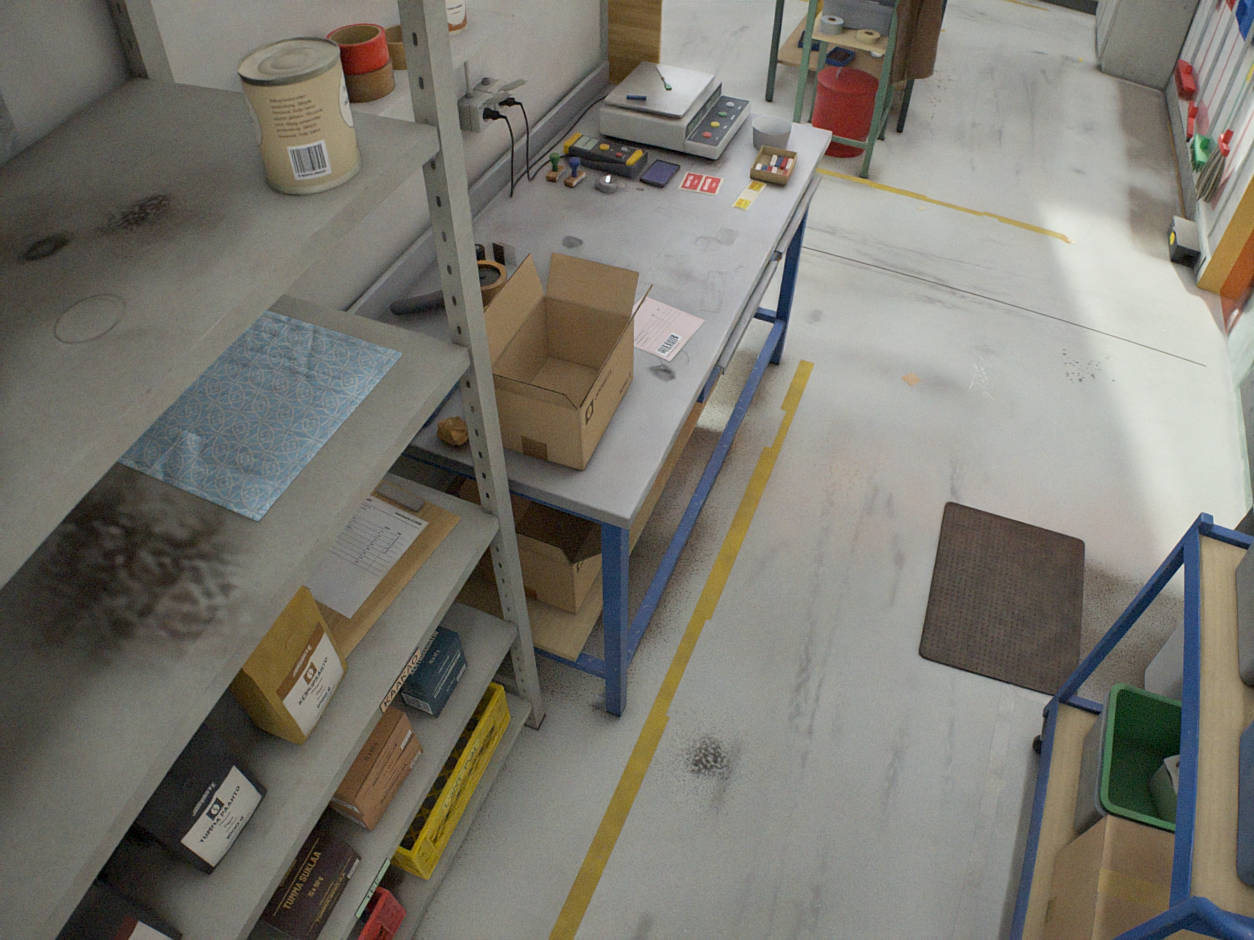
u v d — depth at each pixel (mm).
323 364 1145
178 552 943
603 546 1601
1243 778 1119
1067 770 1826
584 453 1503
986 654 2260
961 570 2435
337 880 1340
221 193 839
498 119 2032
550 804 1983
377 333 1189
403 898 1690
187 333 698
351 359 1152
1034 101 4445
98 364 672
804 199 2286
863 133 3830
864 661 2247
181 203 828
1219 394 2966
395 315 1789
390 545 1409
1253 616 1249
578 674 2205
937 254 3435
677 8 5047
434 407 1133
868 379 2940
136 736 798
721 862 1905
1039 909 1628
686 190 2123
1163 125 4396
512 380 1353
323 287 1616
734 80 4396
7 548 560
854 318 3148
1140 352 3097
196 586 915
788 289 2725
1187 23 4383
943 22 5125
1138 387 2969
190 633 877
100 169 878
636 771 2042
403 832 1463
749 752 2080
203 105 971
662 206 2073
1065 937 1478
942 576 2421
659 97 2221
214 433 1060
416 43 883
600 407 1519
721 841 1937
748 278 1898
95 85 999
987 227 3585
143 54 1006
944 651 2265
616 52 2477
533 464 1535
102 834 731
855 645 2278
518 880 1865
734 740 2100
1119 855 1465
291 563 939
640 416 1618
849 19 3447
